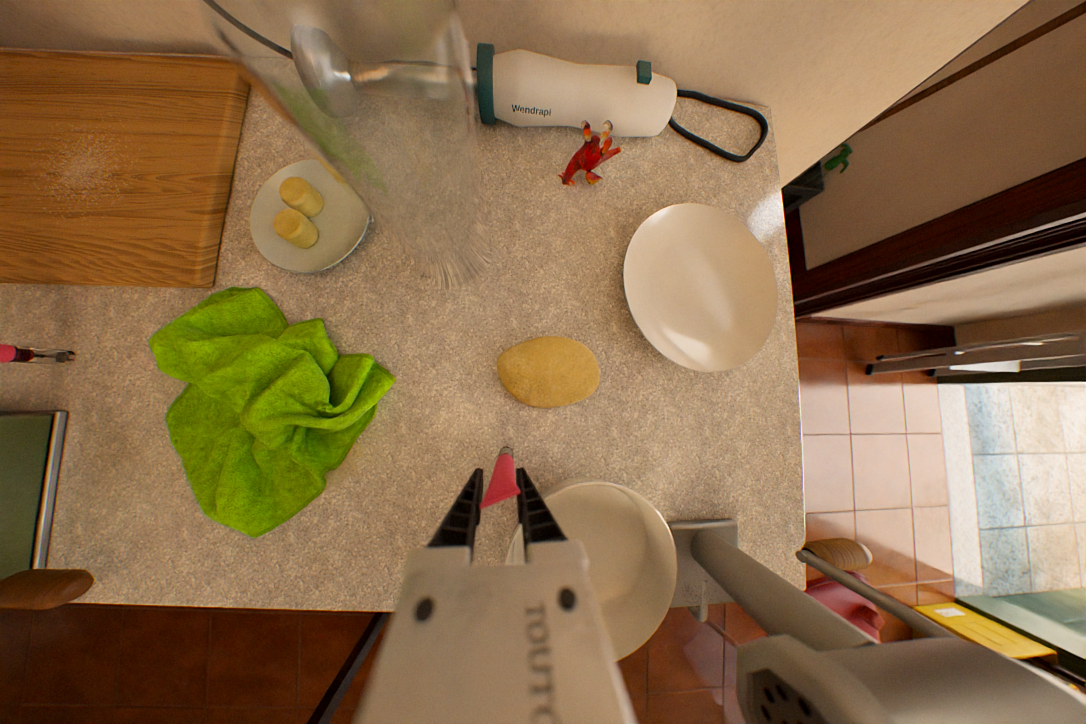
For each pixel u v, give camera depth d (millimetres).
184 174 217
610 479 235
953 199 684
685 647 987
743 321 249
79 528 200
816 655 95
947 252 587
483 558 222
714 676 984
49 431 197
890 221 819
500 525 225
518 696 52
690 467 241
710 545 206
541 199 255
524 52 207
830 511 1082
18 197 205
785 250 270
